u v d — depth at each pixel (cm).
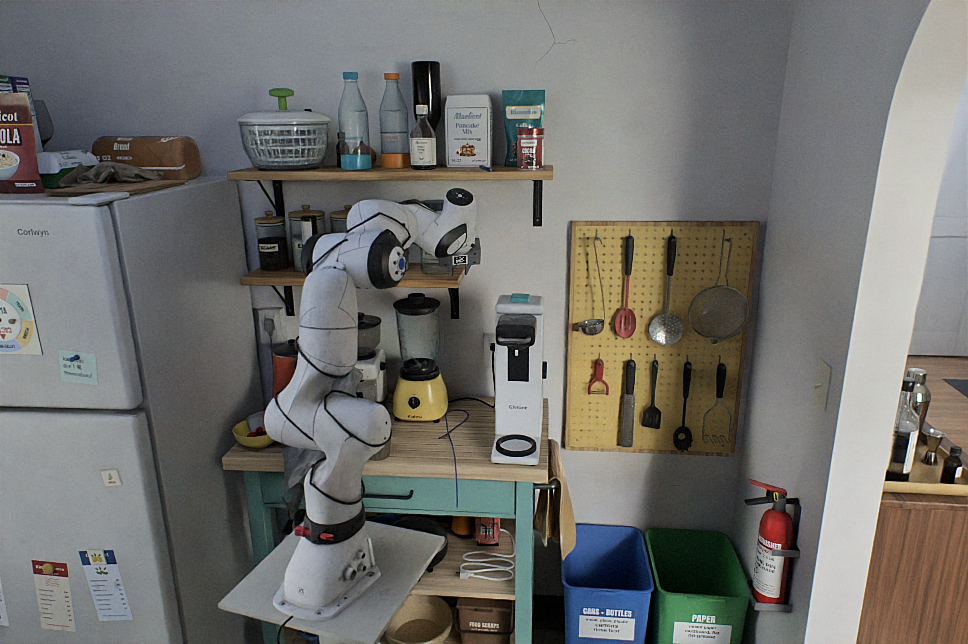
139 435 164.9
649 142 202.4
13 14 210.0
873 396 152.1
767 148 199.8
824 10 167.4
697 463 231.8
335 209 217.9
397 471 187.1
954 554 172.3
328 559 131.3
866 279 144.7
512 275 218.6
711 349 217.1
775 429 195.4
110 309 154.6
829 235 160.8
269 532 203.9
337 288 125.3
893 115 134.6
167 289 175.3
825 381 160.3
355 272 130.7
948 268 498.8
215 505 203.2
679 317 215.1
